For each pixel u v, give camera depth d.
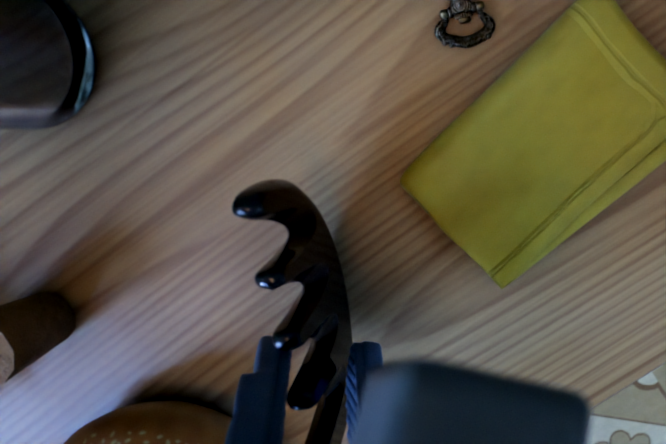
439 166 0.236
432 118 0.240
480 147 0.235
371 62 0.233
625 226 0.258
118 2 0.221
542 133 0.234
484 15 0.227
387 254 0.254
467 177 0.239
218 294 0.254
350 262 0.254
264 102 0.234
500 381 0.065
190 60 0.229
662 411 1.194
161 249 0.247
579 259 0.261
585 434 0.068
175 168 0.239
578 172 0.241
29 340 0.225
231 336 0.259
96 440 0.237
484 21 0.228
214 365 0.263
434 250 0.255
